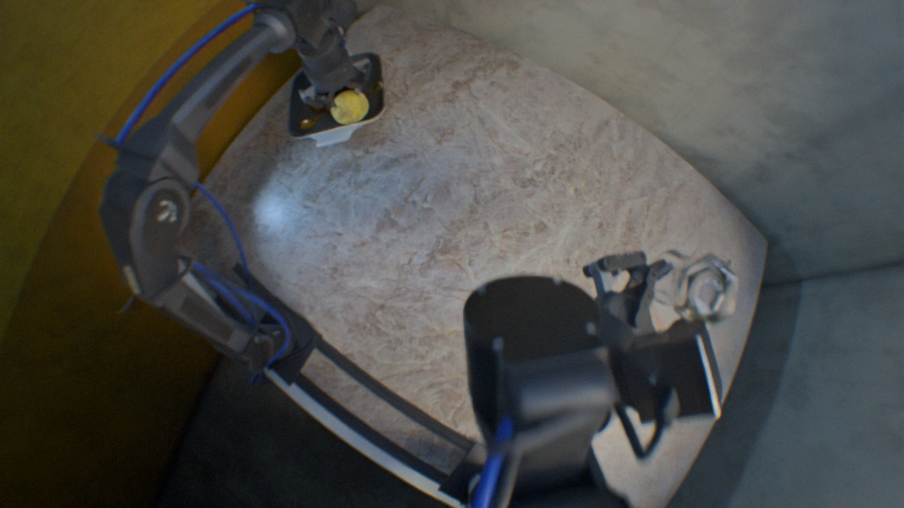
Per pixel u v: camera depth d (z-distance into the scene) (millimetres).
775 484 374
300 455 1223
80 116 331
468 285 558
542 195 596
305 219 590
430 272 564
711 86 451
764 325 701
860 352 329
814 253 503
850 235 376
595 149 622
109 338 613
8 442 293
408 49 694
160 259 184
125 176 161
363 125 638
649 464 465
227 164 627
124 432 748
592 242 574
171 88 514
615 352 148
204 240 584
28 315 337
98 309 550
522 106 647
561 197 596
